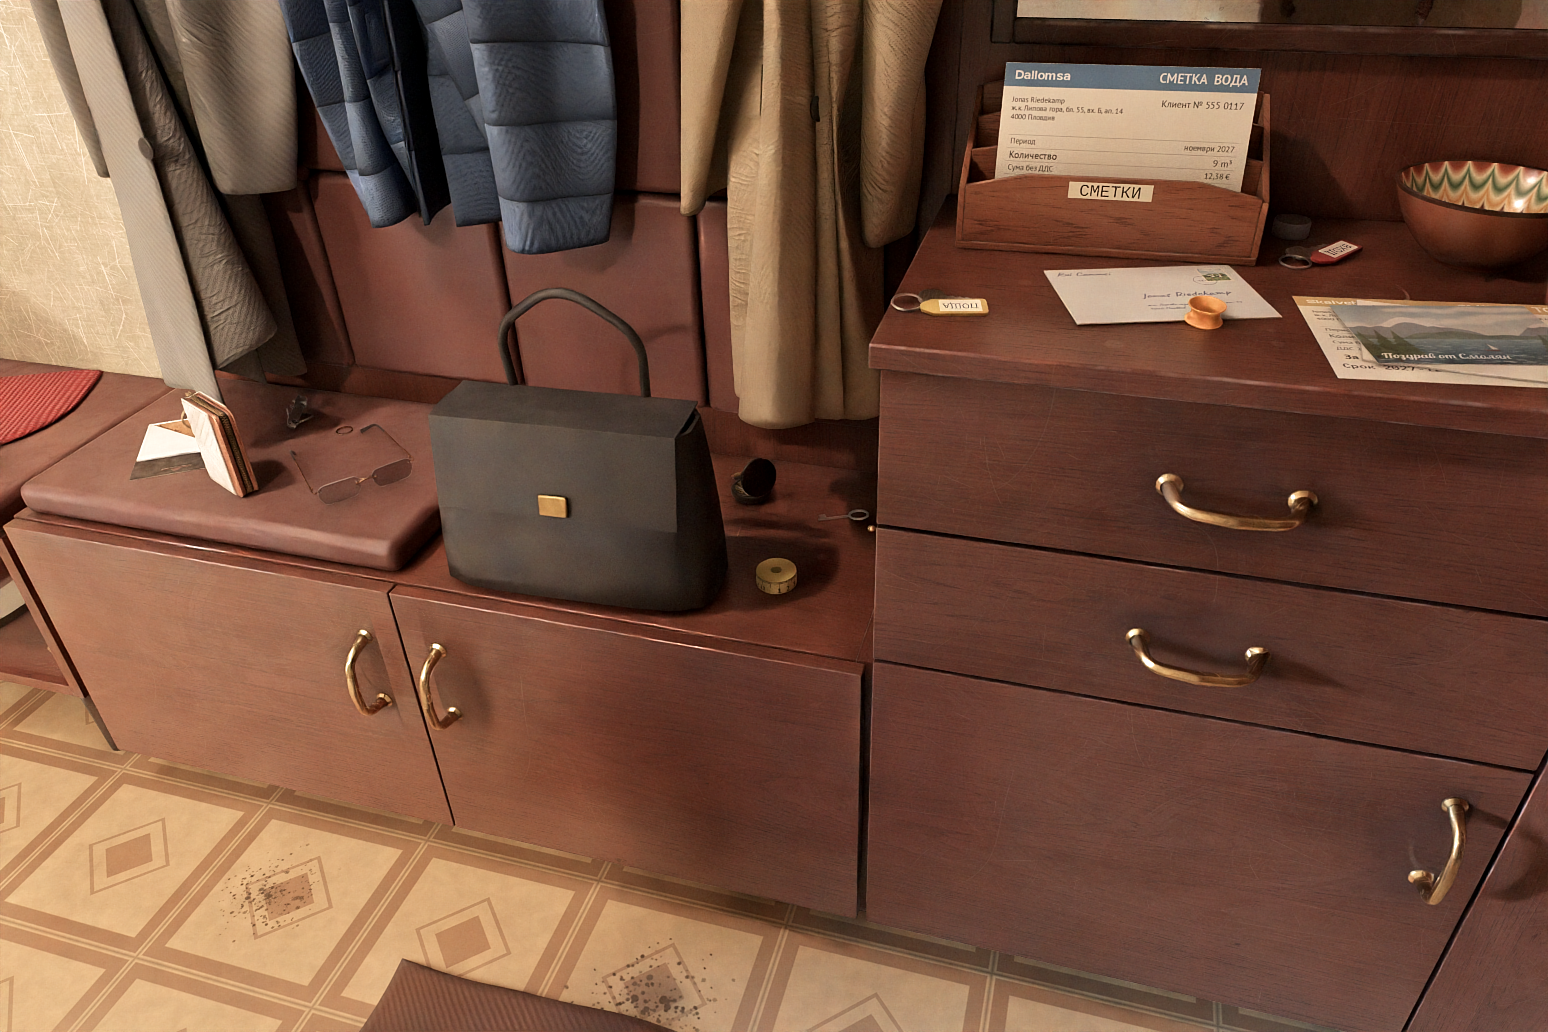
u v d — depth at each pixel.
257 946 1.336
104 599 1.331
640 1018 1.245
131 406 1.539
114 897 1.401
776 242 1.009
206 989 1.290
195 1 1.140
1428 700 0.890
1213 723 0.964
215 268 1.243
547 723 1.223
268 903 1.387
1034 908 1.165
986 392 0.849
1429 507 0.800
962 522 0.922
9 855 1.462
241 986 1.292
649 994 1.270
